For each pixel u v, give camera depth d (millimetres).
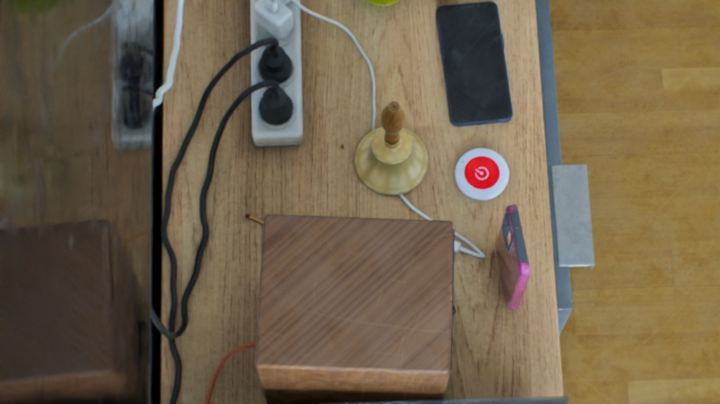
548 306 1763
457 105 1827
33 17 795
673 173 2323
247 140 1822
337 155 1817
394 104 1662
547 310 1762
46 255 810
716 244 2289
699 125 2346
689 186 2316
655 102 2357
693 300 2263
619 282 2271
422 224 1530
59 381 836
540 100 1840
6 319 711
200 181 1806
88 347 932
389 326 1498
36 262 783
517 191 1805
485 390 1734
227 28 1865
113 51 1071
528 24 1869
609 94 2361
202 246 1775
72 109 901
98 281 977
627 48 2384
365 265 1517
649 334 2247
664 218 2301
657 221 2300
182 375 1737
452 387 1734
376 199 1801
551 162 1838
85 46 954
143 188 1209
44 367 796
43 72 817
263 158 1815
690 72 2372
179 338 1749
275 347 1491
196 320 1756
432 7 1875
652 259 2282
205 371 1738
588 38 2389
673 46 2385
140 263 1178
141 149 1204
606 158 2329
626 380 2227
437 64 1853
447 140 1824
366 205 1799
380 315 1501
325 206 1798
